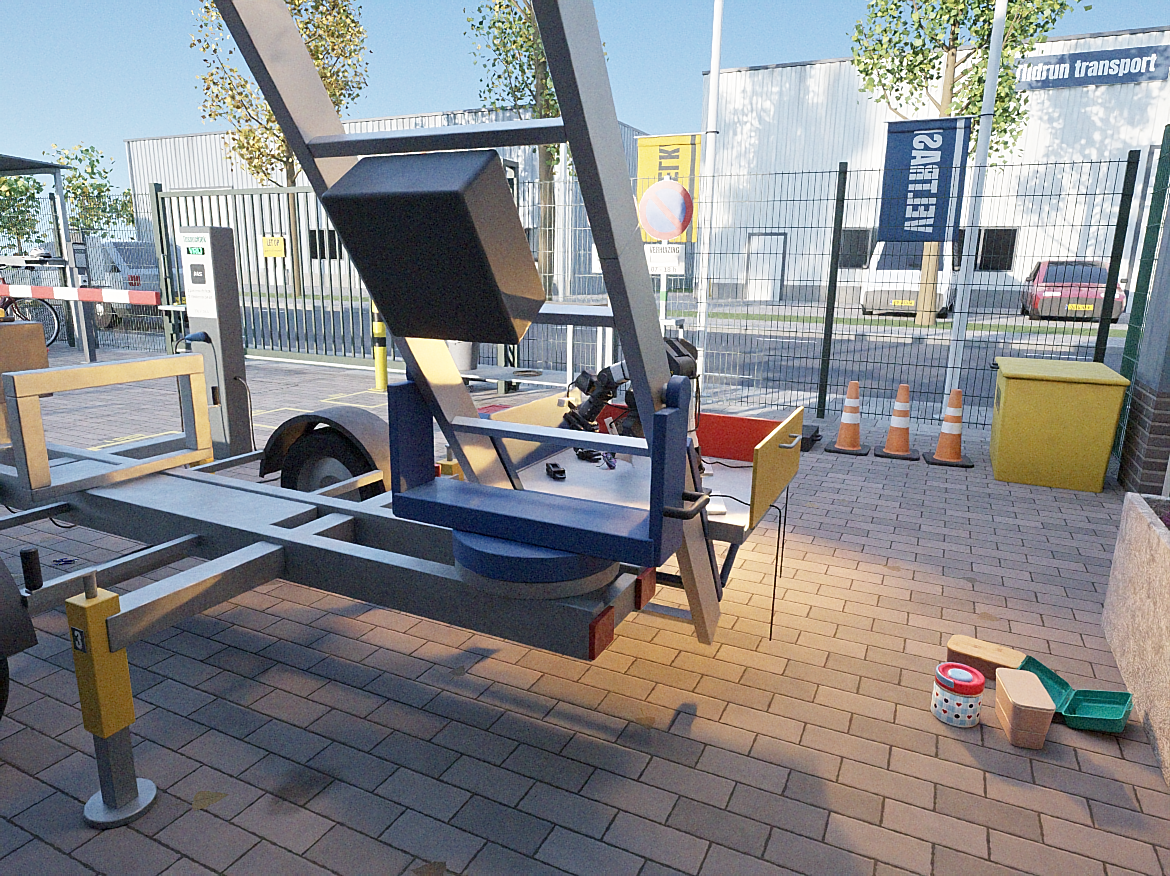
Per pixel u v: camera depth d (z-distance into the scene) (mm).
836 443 4977
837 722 1991
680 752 1858
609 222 1216
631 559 1529
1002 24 5382
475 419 1823
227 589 1783
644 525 1589
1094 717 1928
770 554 3146
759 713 2026
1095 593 2816
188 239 4171
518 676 2187
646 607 2177
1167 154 4373
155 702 2031
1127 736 1951
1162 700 1861
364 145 1292
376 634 2419
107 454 2705
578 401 2815
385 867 1491
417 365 1705
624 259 1284
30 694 2058
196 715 1976
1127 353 4749
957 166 5711
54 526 3335
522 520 1629
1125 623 2263
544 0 992
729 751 1865
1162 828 1630
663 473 1472
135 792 1642
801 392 7228
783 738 1920
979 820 1645
